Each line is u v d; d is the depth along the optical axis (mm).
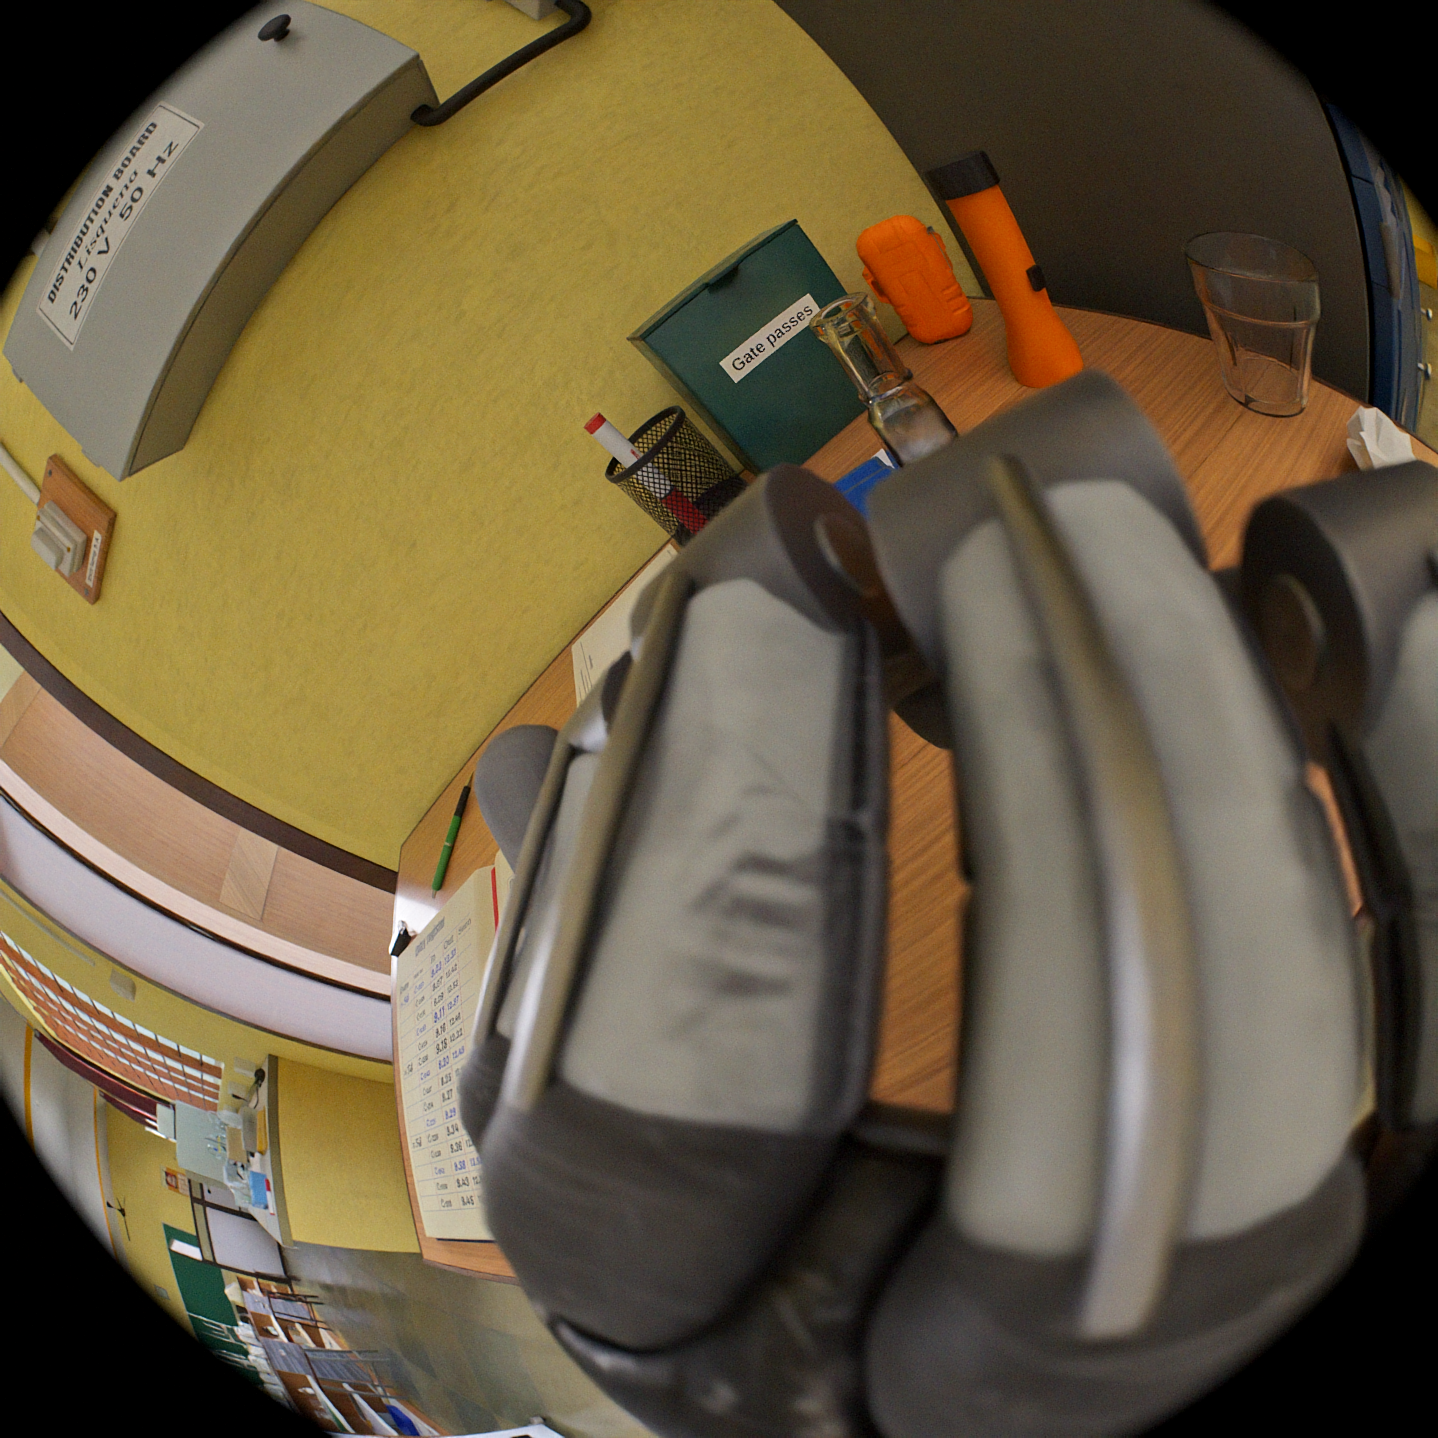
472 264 280
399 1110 319
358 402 310
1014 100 157
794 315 313
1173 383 198
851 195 324
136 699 323
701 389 331
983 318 348
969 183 166
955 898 174
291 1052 926
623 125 236
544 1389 422
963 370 327
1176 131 84
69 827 487
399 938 434
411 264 257
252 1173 568
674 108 234
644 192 285
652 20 156
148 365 128
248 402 255
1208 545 159
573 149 240
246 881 1045
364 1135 970
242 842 1109
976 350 330
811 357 338
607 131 236
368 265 240
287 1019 881
